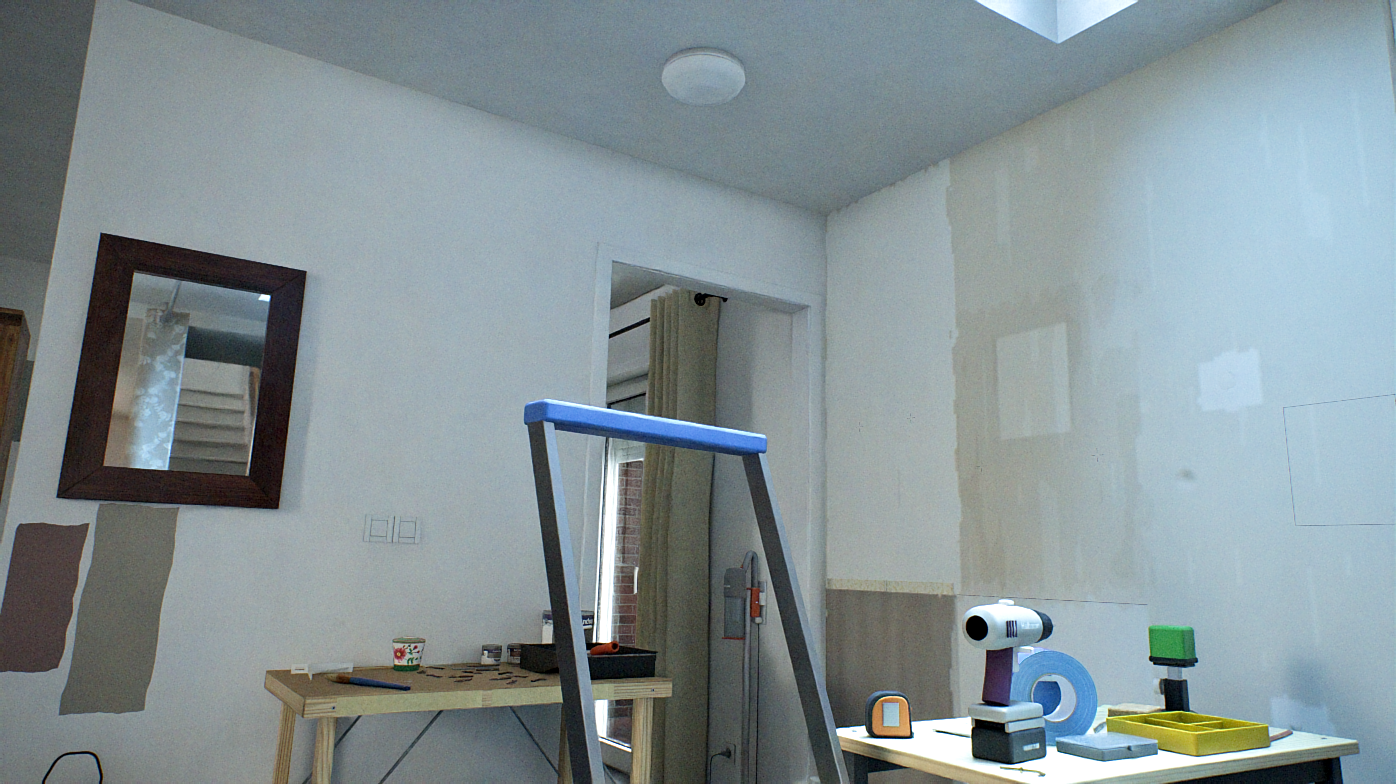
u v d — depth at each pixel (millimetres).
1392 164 2146
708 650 4102
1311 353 2233
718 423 4273
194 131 2590
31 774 2190
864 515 3452
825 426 3708
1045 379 2855
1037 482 2831
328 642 2578
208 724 2395
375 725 2613
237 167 2636
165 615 2379
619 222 3316
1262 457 2295
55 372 2330
